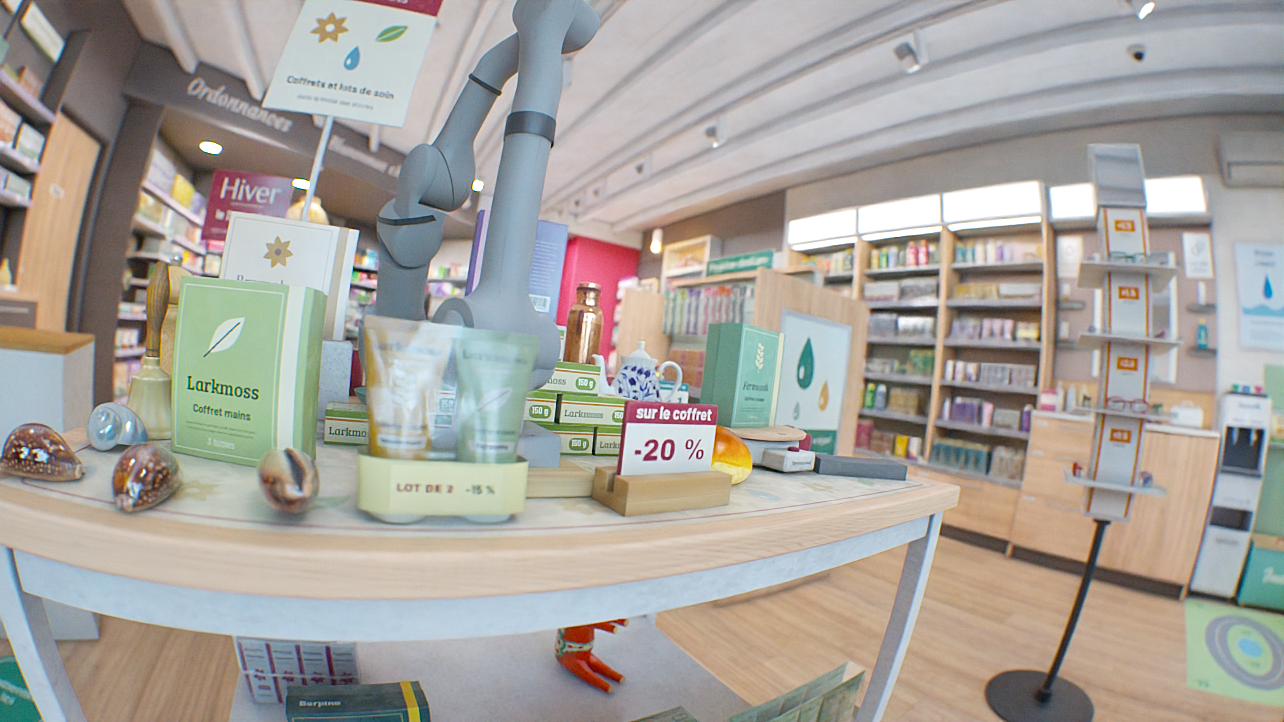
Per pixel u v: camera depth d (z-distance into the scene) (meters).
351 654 0.599
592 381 0.577
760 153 4.099
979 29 1.818
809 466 0.604
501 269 0.407
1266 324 1.153
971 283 3.061
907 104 2.789
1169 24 0.955
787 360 1.834
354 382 0.776
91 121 1.509
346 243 0.579
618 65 2.962
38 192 1.187
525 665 0.842
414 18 0.785
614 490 0.373
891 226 3.382
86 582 0.136
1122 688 0.852
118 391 2.216
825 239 3.953
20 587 0.099
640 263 7.238
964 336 2.900
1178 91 1.278
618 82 3.191
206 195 3.674
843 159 3.642
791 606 1.778
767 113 3.366
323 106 0.722
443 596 0.242
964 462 2.700
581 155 4.631
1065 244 2.417
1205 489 1.274
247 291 0.296
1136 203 0.847
